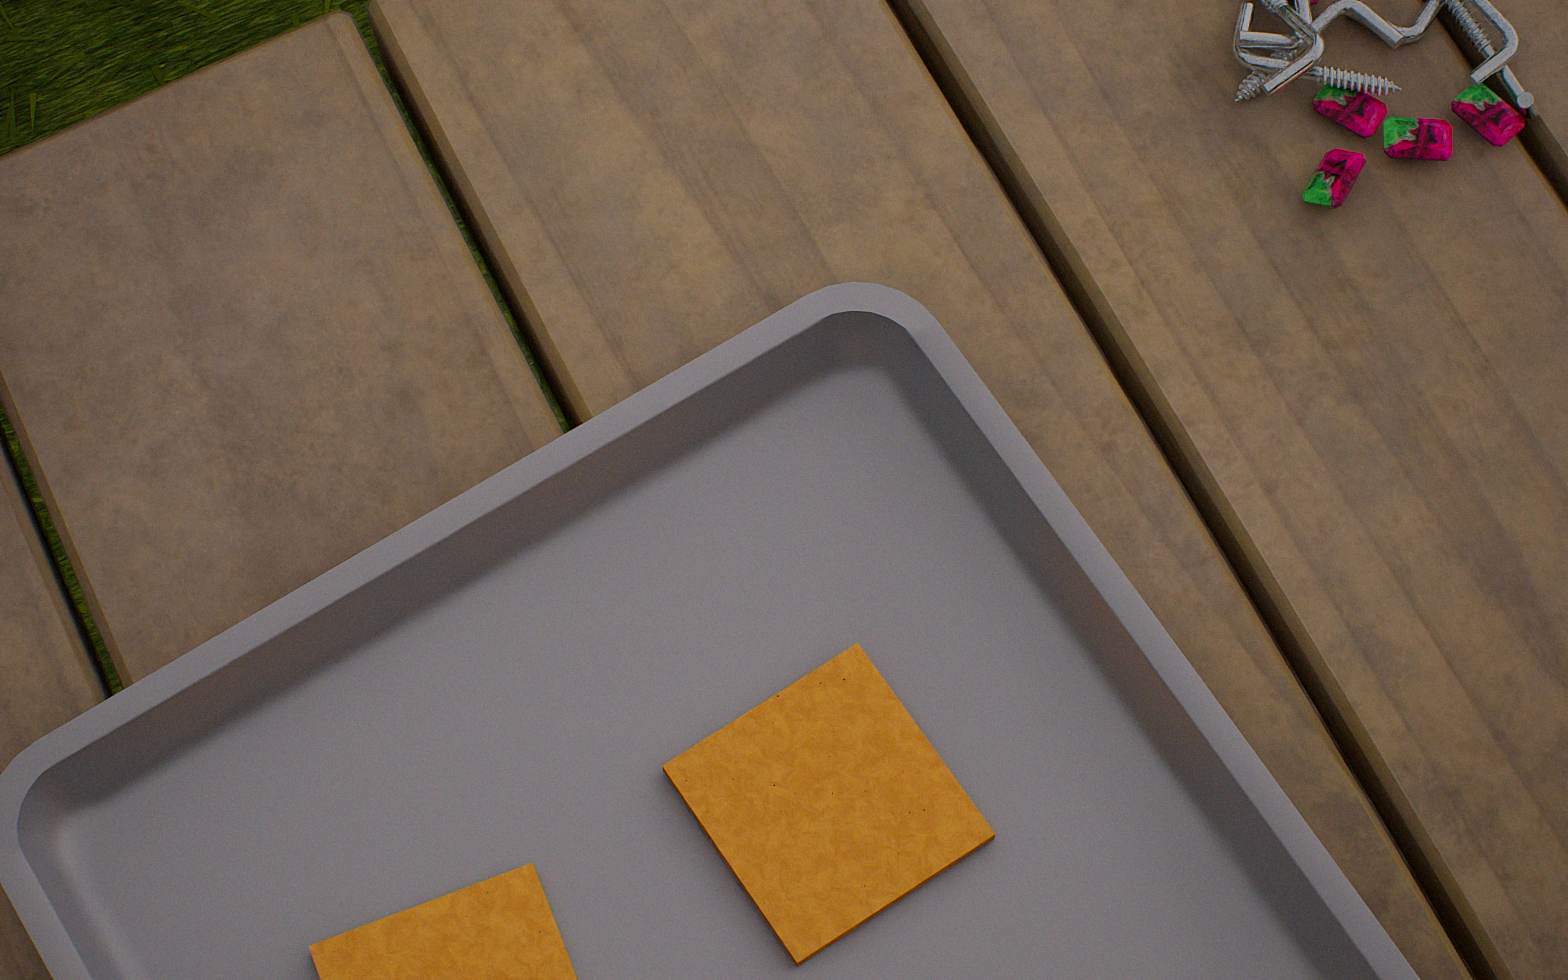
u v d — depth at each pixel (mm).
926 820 764
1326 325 832
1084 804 773
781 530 805
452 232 848
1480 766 778
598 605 797
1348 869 768
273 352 833
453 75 869
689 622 795
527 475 789
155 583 805
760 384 811
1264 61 854
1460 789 776
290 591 803
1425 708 785
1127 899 762
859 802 767
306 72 870
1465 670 790
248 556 808
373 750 781
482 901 757
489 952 752
